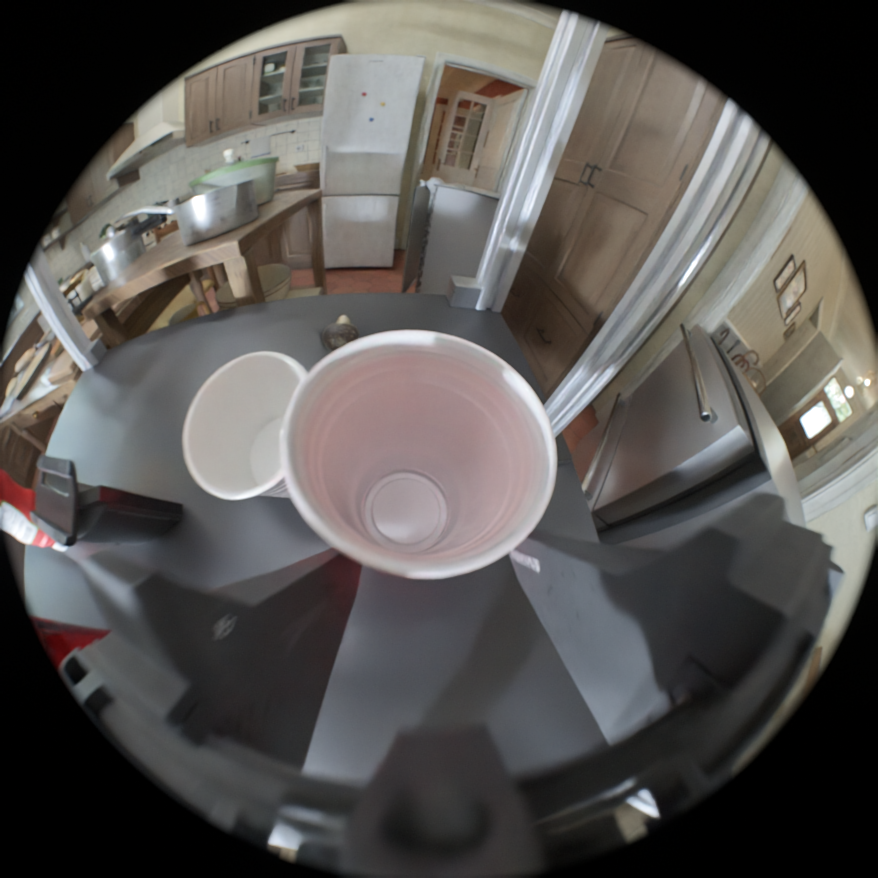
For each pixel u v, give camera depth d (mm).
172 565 115
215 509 150
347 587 70
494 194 792
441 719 107
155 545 116
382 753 84
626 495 423
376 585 154
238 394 138
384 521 175
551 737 99
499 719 110
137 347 205
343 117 663
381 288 1698
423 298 335
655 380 628
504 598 162
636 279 97
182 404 184
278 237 1383
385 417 140
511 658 138
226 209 205
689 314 696
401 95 586
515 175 185
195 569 122
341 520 85
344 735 88
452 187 678
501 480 115
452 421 142
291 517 164
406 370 117
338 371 95
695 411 330
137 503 87
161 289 423
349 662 121
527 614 158
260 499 164
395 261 2012
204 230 206
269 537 153
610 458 628
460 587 163
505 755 90
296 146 966
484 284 307
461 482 164
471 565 61
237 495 97
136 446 147
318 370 85
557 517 203
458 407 132
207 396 114
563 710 114
